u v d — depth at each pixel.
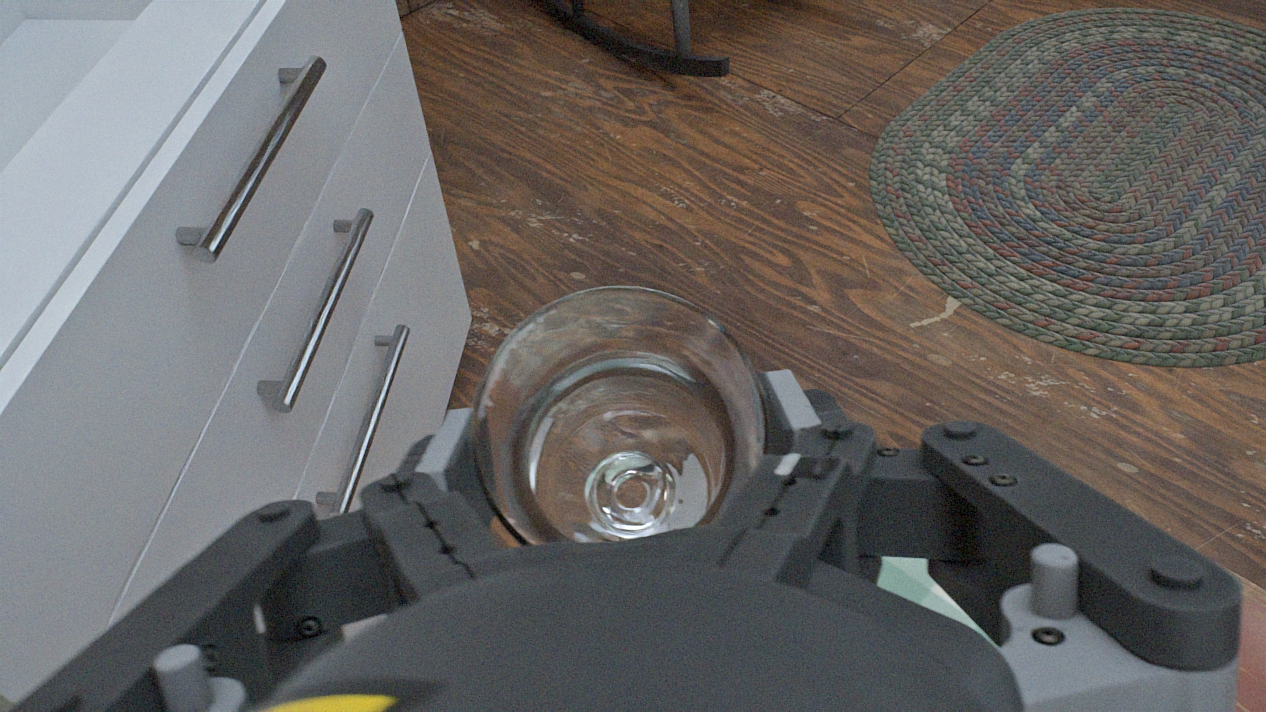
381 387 1.084
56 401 0.591
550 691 0.053
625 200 1.797
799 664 0.058
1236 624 0.097
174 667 0.109
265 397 0.867
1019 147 1.866
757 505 0.119
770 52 2.146
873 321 1.561
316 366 0.976
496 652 0.058
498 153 1.913
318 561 0.146
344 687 0.060
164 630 0.117
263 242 0.852
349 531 0.151
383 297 1.165
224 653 0.123
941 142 1.892
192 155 0.732
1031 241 1.677
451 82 2.100
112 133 0.729
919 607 0.104
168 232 0.704
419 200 1.290
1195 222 1.698
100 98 0.763
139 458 0.679
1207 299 1.567
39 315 0.603
